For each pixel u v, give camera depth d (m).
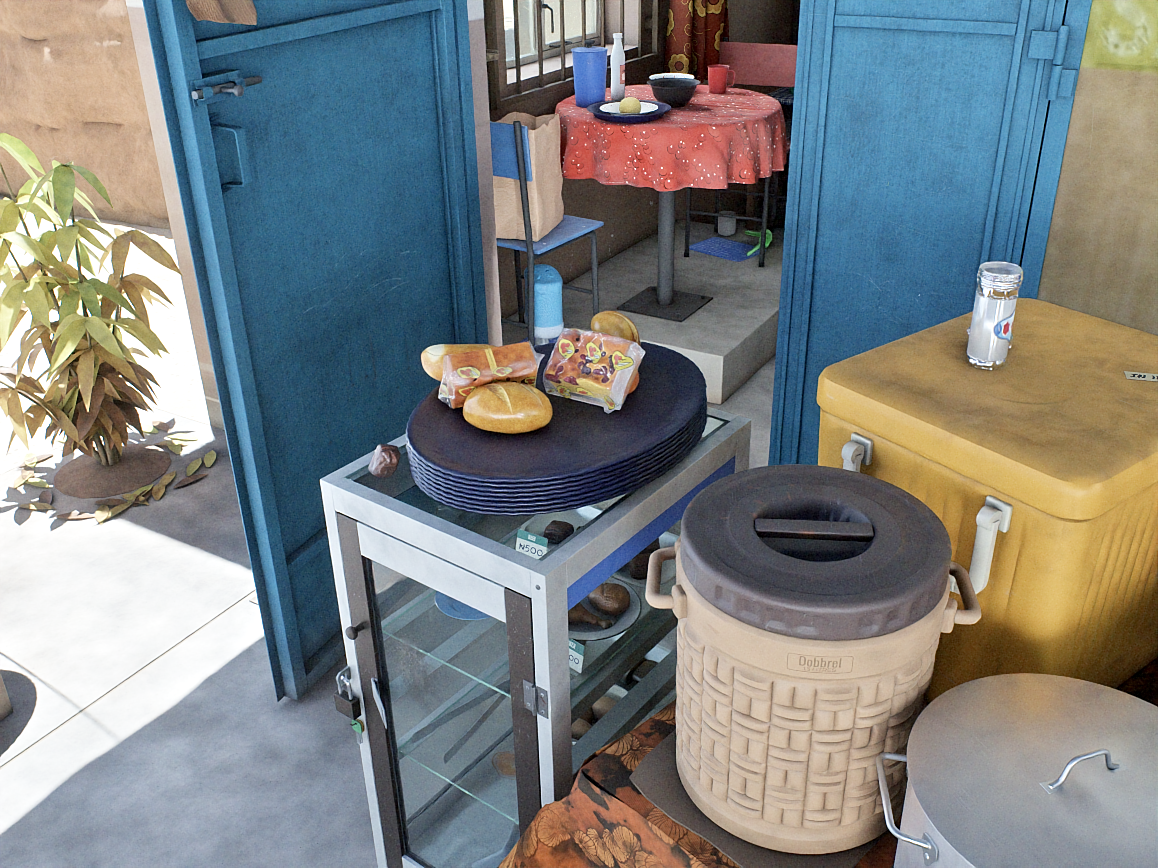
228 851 2.137
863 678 1.112
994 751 1.075
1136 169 1.980
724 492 1.265
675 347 3.860
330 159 2.309
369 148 2.426
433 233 2.732
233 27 1.987
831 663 1.090
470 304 2.898
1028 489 1.193
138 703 2.524
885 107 2.161
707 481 1.694
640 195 4.862
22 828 2.198
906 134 2.162
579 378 1.642
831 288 2.378
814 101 2.230
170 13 1.814
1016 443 1.229
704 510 1.230
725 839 1.250
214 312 2.073
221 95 1.940
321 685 2.568
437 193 2.715
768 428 3.697
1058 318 1.563
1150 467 1.209
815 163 2.275
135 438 3.713
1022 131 2.049
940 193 2.174
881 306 2.336
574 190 4.361
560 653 1.464
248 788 2.283
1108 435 1.242
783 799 1.191
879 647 1.088
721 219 4.958
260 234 2.153
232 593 2.903
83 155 5.976
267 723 2.457
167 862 2.116
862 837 1.227
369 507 1.560
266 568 2.340
